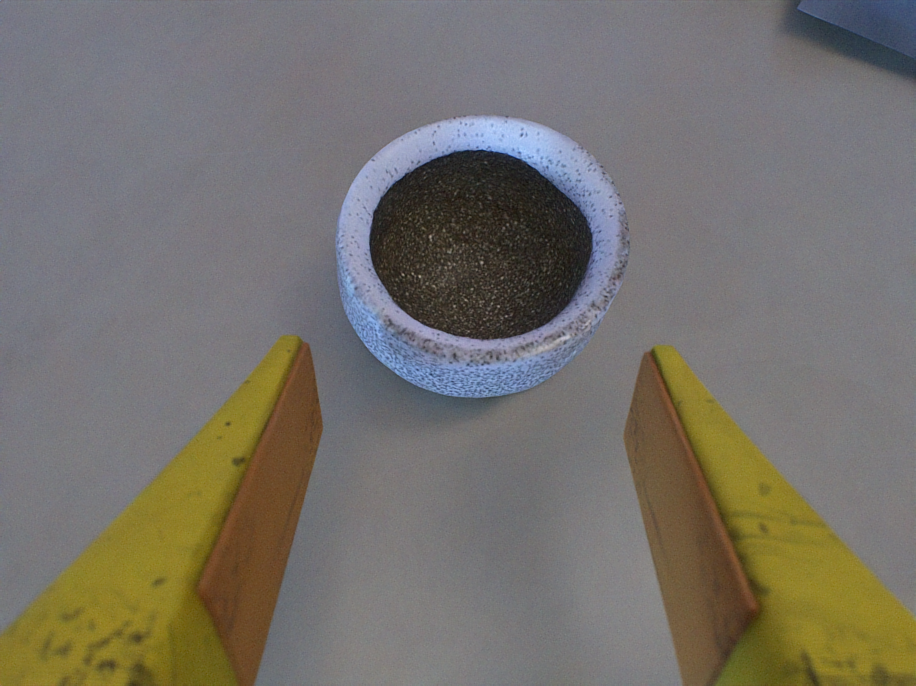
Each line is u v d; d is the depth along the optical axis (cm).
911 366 15.8
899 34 19.1
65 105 18.2
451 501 14.1
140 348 15.3
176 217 16.8
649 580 13.6
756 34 20.2
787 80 19.5
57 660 5.1
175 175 17.3
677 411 8.2
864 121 18.9
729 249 17.0
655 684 12.8
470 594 13.3
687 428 7.8
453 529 13.9
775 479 7.0
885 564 13.8
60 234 16.5
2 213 16.7
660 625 13.2
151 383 15.0
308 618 13.1
